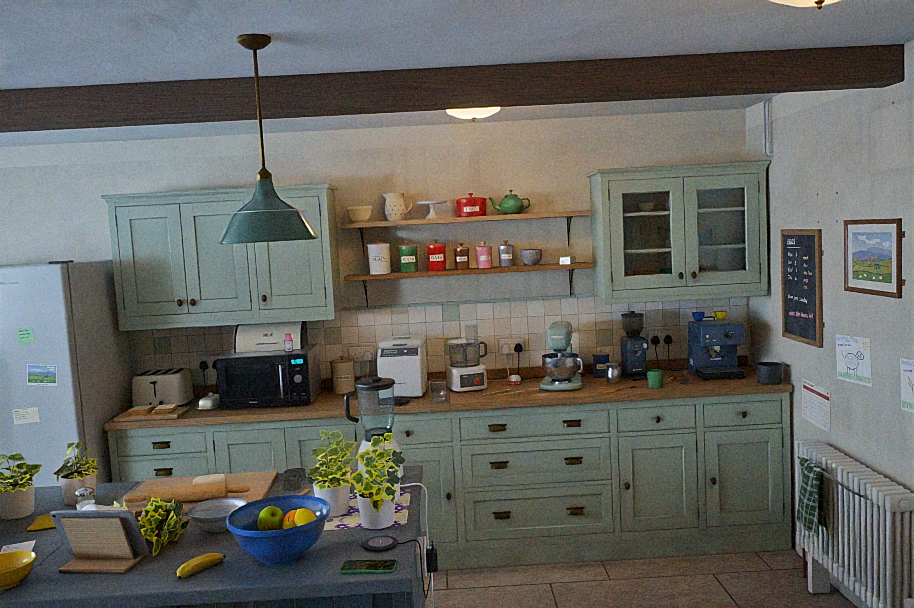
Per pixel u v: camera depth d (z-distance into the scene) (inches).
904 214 120.71
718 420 163.75
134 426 160.39
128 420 160.91
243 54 103.02
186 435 162.02
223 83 117.13
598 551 166.01
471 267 183.12
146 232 168.45
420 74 117.53
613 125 180.84
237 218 92.91
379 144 180.26
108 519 85.98
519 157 181.07
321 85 117.41
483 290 183.66
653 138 181.30
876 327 130.53
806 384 157.23
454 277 183.26
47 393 152.52
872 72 118.72
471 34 98.89
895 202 122.99
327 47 101.63
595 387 169.66
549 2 86.48
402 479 113.18
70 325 152.67
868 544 124.51
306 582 80.92
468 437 163.11
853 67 118.60
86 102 117.02
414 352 169.13
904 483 124.77
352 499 105.61
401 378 167.85
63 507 108.78
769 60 118.28
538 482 164.26
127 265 168.70
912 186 118.33
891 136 123.22
